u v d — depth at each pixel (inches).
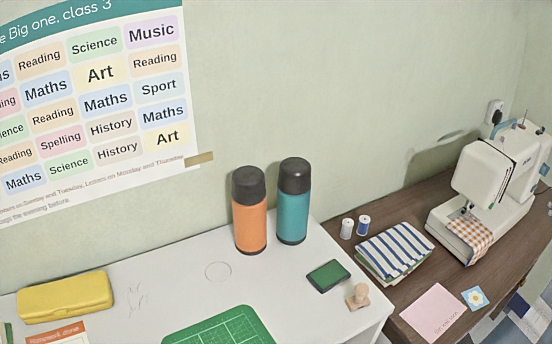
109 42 19.41
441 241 34.77
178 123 24.74
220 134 27.03
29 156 20.30
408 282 31.55
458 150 47.24
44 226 23.48
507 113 50.58
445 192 42.31
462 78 38.62
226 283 26.35
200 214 30.40
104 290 23.67
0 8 14.19
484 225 33.01
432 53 33.62
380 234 34.74
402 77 33.33
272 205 34.15
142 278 26.46
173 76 22.68
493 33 37.38
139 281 26.21
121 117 22.40
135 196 26.26
